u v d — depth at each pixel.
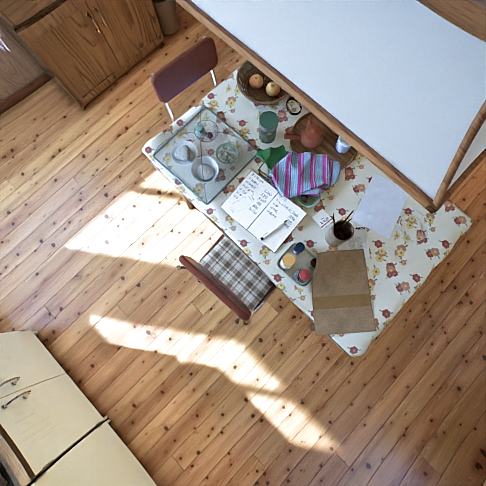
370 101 0.390
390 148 0.406
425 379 1.821
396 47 0.342
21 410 1.359
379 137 0.407
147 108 2.220
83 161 2.136
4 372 1.441
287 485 1.710
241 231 1.291
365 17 0.346
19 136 2.182
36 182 2.106
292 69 0.433
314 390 1.814
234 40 0.460
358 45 0.364
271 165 1.339
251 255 1.272
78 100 2.107
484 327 1.882
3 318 1.914
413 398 1.799
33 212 2.062
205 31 2.362
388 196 1.325
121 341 1.881
